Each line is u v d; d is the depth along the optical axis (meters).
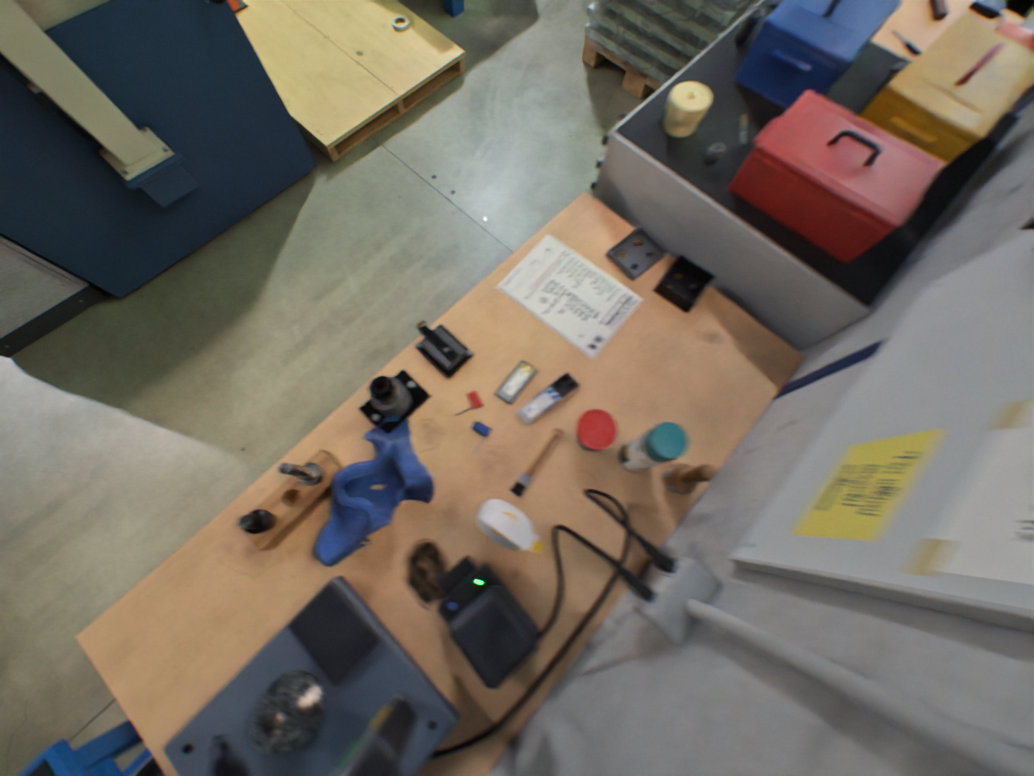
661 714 0.450
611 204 1.128
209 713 0.674
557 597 0.778
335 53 2.317
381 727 0.465
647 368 0.937
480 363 0.930
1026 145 0.856
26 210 1.503
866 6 0.921
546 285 0.997
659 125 0.969
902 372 0.527
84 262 1.725
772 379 0.936
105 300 1.944
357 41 2.352
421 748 0.665
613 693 0.561
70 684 1.477
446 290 2.008
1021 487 0.294
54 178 1.498
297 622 0.700
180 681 0.728
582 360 0.939
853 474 0.451
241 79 1.693
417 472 0.811
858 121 0.830
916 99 0.826
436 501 0.834
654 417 0.901
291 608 0.767
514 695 0.732
